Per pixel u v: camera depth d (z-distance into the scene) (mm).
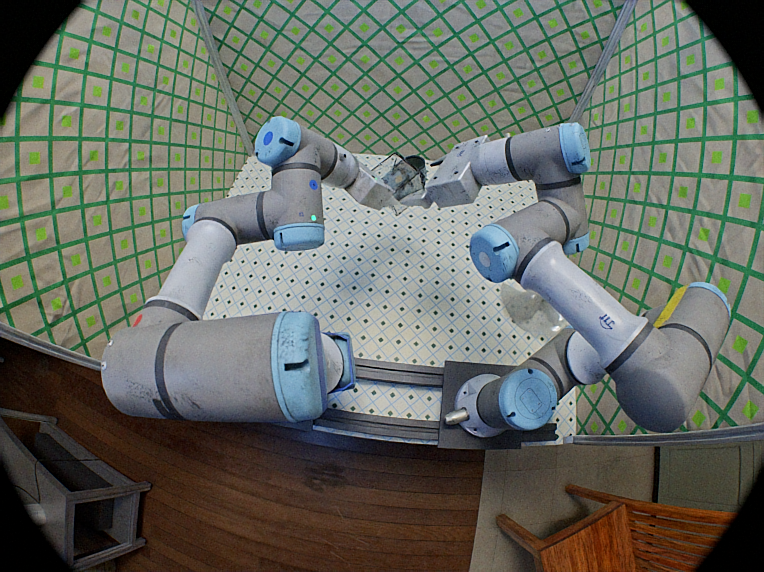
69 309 329
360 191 414
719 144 212
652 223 385
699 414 238
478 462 1207
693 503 692
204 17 444
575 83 532
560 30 422
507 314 669
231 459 1183
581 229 300
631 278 444
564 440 529
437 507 1117
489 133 753
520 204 822
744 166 176
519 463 1194
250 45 546
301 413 158
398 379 566
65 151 266
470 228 775
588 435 487
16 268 216
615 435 405
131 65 332
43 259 267
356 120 778
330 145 348
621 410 414
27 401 1126
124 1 236
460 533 1054
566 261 245
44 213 255
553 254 250
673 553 424
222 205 299
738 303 203
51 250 281
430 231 767
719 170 222
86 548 725
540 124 680
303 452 1223
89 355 376
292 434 1258
